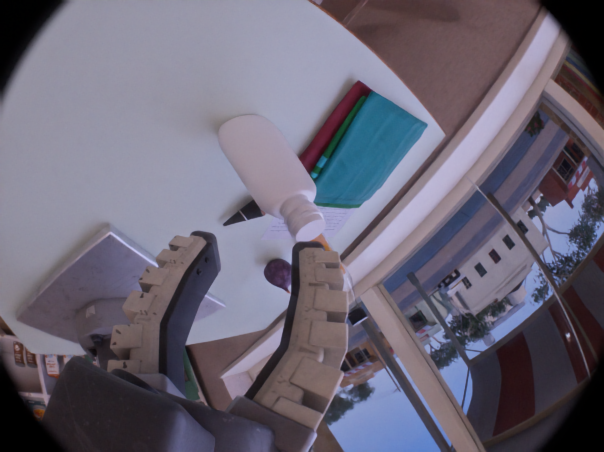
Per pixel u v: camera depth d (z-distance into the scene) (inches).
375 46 22.36
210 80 7.11
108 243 8.91
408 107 12.48
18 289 7.14
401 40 20.06
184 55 5.97
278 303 25.86
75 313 10.48
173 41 5.41
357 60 8.89
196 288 3.89
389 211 21.05
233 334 27.48
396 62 20.77
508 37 11.87
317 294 3.39
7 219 5.02
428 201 21.74
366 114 10.62
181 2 4.50
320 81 9.09
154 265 11.53
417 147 16.02
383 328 28.12
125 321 11.12
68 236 7.92
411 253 27.68
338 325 2.96
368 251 23.41
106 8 3.29
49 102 4.12
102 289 10.59
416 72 19.36
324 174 12.33
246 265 17.08
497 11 11.67
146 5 4.00
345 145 11.49
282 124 9.99
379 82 10.30
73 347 13.83
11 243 5.68
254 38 6.59
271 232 15.52
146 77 5.84
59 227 7.33
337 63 8.68
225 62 6.85
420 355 25.20
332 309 3.18
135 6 3.82
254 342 35.60
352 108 10.49
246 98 8.31
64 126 5.08
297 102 9.45
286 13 6.25
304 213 6.29
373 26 22.30
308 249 4.24
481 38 13.95
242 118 8.60
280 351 2.71
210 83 7.19
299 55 7.79
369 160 13.47
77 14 2.76
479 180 21.62
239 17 5.77
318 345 2.73
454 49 16.20
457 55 16.12
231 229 13.52
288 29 6.78
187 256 3.89
